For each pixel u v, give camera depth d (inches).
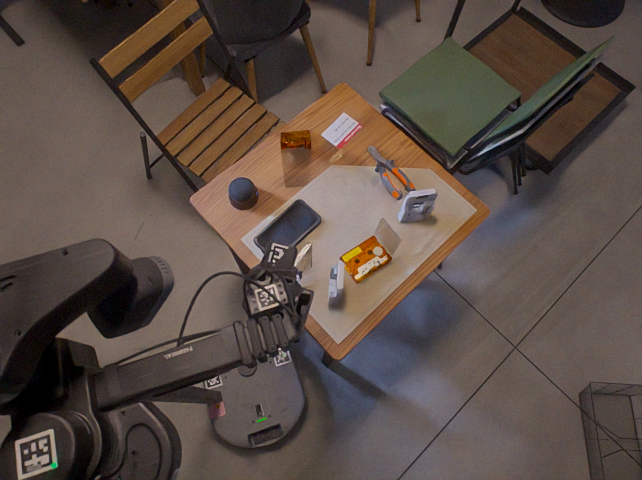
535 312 74.90
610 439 68.23
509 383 70.76
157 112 87.15
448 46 64.97
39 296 18.07
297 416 62.44
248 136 65.04
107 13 95.68
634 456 67.48
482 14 98.14
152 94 88.61
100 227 78.42
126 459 21.40
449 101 61.62
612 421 69.15
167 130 65.07
